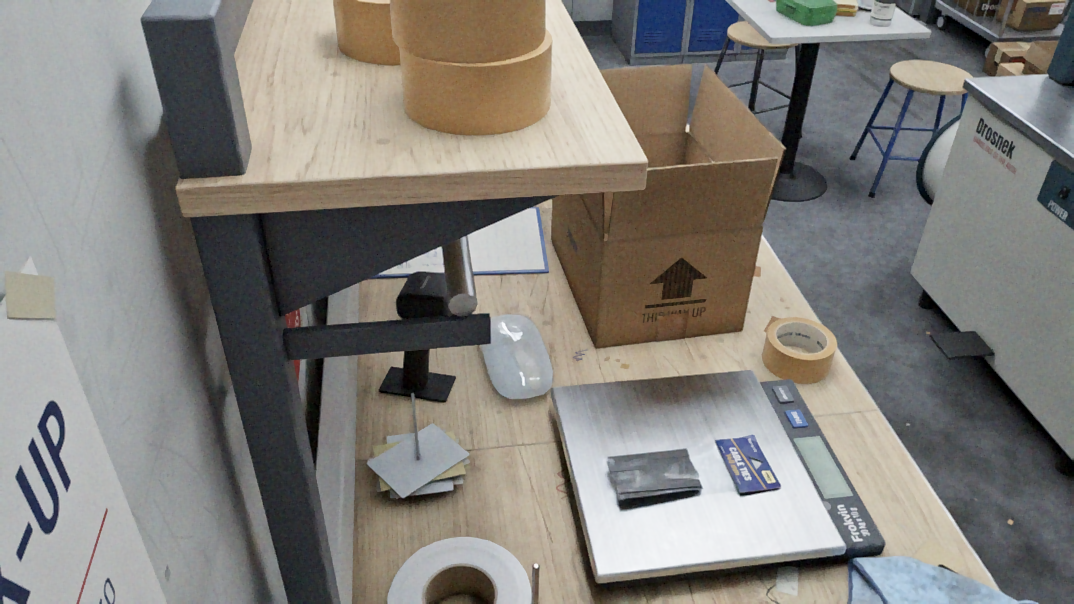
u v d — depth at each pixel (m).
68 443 0.379
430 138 0.572
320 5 0.786
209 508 0.620
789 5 3.127
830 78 4.636
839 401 1.282
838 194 3.617
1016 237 2.427
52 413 0.365
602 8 5.016
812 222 3.432
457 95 0.560
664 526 1.029
